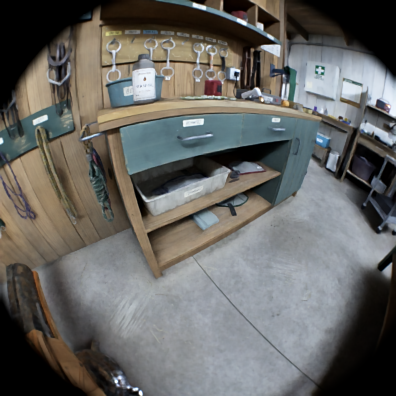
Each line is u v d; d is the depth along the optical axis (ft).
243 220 3.600
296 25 3.853
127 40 1.453
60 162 1.998
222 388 1.264
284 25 2.478
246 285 2.776
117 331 1.868
